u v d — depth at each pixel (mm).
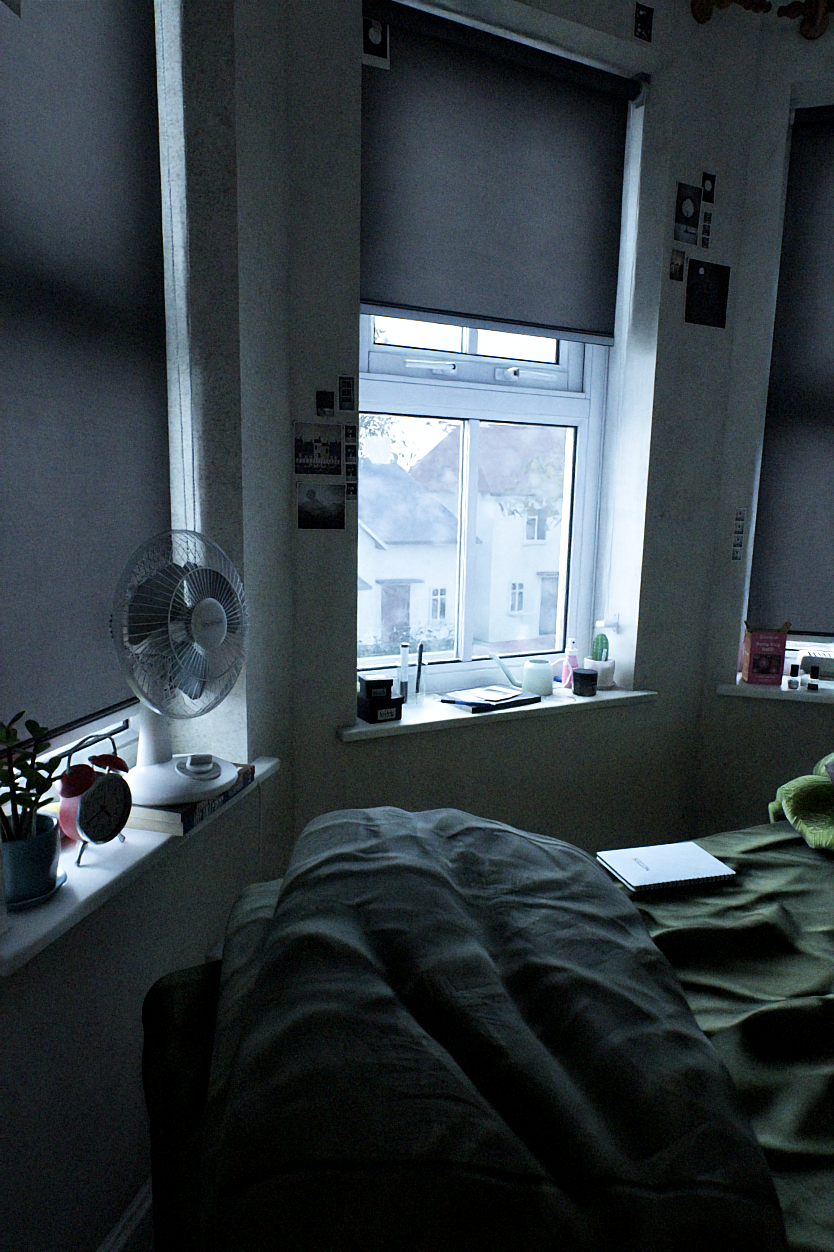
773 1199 576
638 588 2009
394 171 1662
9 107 971
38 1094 958
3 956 839
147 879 1155
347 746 1701
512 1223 537
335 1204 536
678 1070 655
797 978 1060
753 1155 599
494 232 1790
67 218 1079
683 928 1120
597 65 1830
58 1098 994
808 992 1027
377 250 1673
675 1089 635
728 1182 573
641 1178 573
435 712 1805
